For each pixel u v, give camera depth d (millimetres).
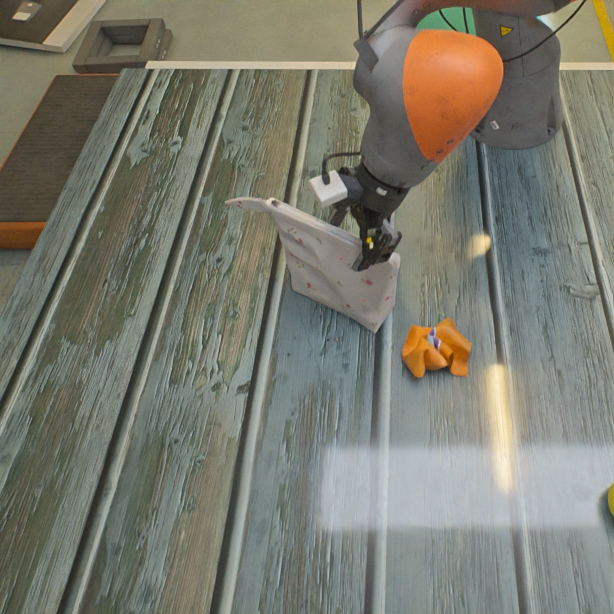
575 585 741
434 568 751
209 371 912
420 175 707
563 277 1029
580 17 2719
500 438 854
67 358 923
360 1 627
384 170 698
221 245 1062
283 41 2575
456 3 658
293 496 802
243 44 2558
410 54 623
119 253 1049
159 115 1276
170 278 1017
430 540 770
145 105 1295
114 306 982
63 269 1026
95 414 868
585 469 828
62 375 905
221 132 1245
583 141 1242
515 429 862
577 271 1037
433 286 1014
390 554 760
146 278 1017
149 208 1114
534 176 1177
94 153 1202
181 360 923
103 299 990
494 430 861
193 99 1310
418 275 1028
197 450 838
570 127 1268
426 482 815
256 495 802
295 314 977
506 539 772
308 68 1388
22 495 798
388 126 657
